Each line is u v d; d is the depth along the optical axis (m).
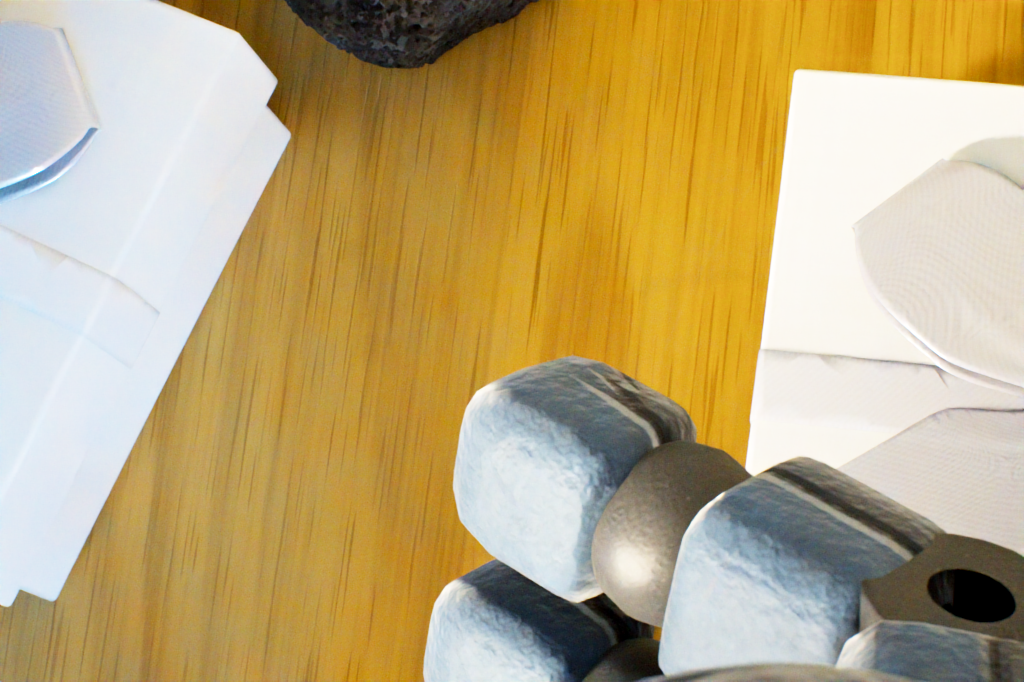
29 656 0.360
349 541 0.353
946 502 0.295
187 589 0.357
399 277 0.362
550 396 0.183
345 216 0.366
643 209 0.356
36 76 0.333
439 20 0.342
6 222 0.335
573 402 0.183
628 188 0.357
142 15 0.339
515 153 0.363
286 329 0.364
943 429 0.297
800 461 0.178
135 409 0.360
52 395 0.327
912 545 0.169
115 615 0.358
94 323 0.329
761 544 0.168
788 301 0.306
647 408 0.184
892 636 0.158
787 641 0.167
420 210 0.364
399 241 0.363
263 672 0.351
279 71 0.375
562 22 0.366
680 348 0.349
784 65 0.356
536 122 0.363
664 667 0.176
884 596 0.163
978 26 0.351
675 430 0.183
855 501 0.173
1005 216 0.296
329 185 0.368
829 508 0.172
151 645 0.356
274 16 0.378
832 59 0.355
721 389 0.346
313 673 0.349
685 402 0.347
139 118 0.335
